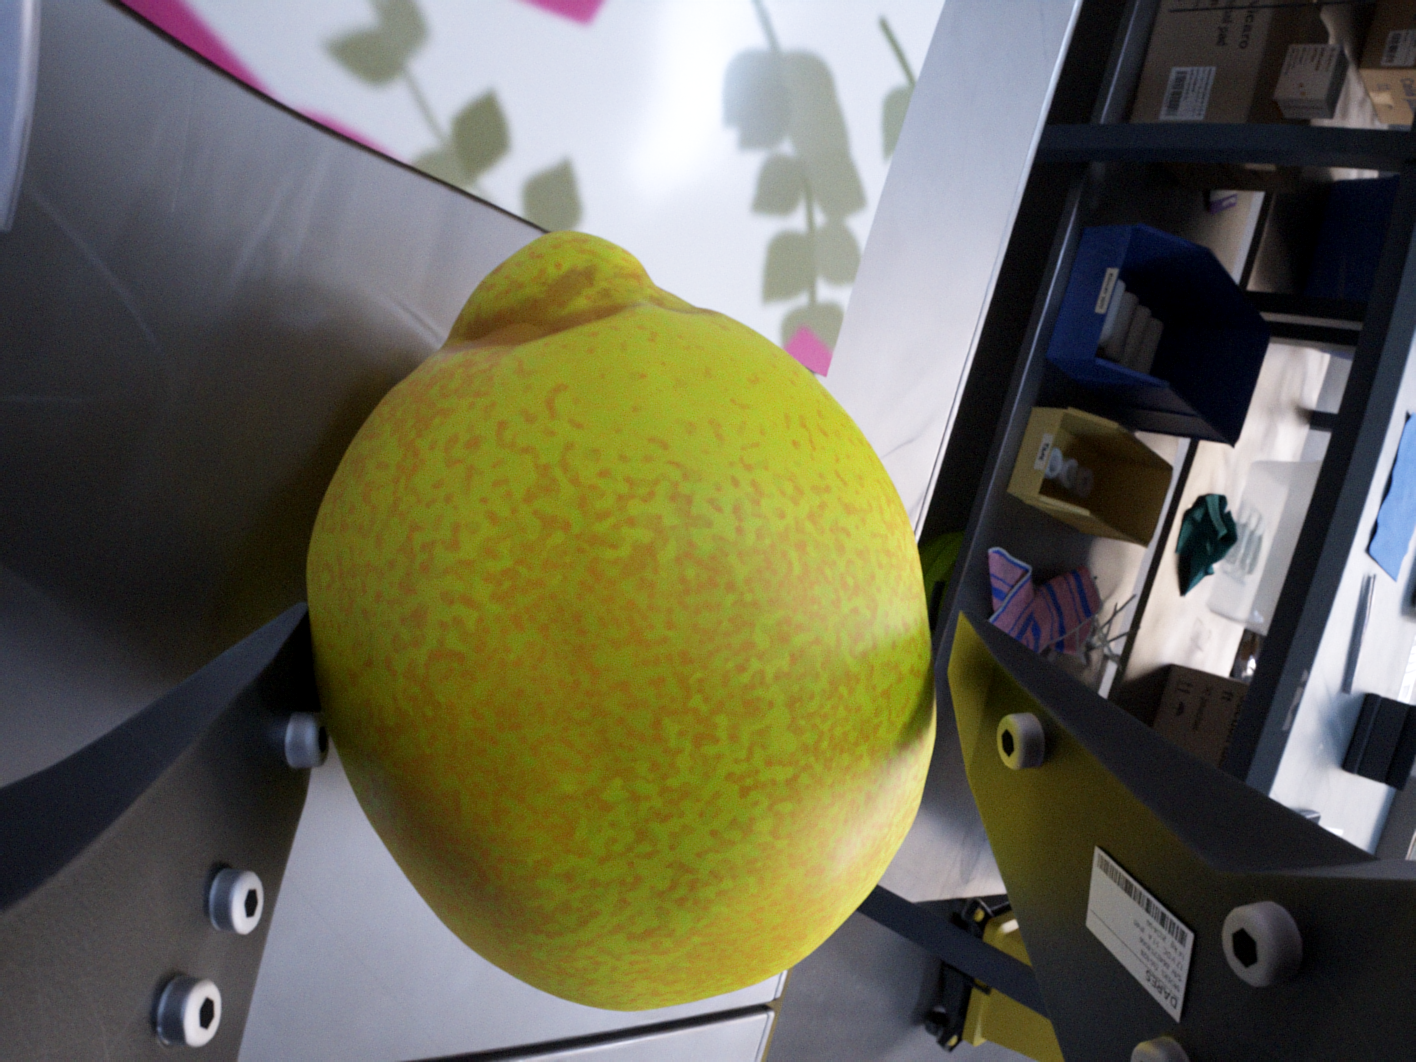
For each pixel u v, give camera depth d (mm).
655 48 142
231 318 112
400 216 124
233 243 109
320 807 139
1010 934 2285
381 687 97
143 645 114
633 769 98
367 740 101
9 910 63
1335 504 1175
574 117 136
